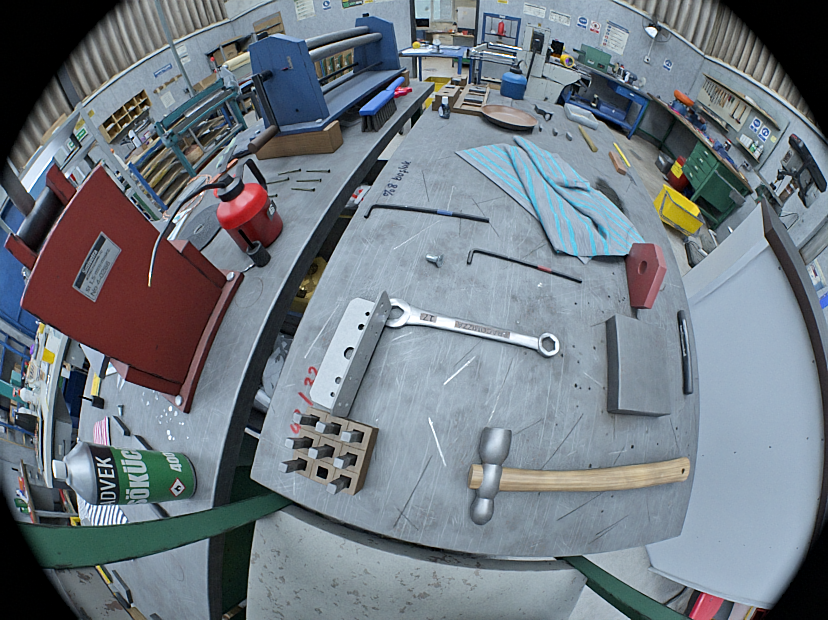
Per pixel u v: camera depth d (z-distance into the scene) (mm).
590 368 264
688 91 1118
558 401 252
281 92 316
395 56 509
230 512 171
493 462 211
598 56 1404
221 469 230
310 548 218
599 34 1205
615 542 179
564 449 232
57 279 57
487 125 482
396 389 263
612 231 344
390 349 279
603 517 196
